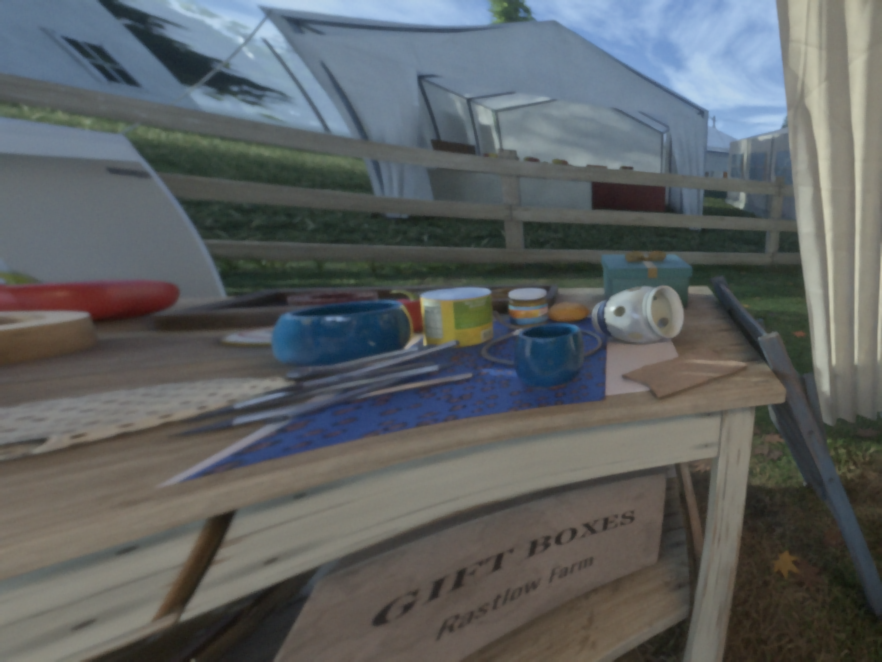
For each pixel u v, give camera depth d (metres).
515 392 0.634
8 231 2.517
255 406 0.619
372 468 0.538
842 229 1.474
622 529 0.900
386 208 3.437
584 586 0.907
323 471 0.527
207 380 0.690
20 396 0.693
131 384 0.699
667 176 4.017
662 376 0.704
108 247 2.564
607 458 0.670
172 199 2.553
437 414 0.582
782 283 4.083
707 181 4.154
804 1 1.231
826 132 1.373
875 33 1.325
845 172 1.408
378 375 0.630
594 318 0.808
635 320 0.776
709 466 1.494
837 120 1.360
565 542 0.865
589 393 0.643
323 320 0.673
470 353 0.745
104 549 0.540
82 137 2.405
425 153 3.408
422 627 0.825
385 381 0.628
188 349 0.780
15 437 0.611
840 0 1.252
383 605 0.794
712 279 1.130
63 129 2.377
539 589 0.875
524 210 3.703
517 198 3.682
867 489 1.444
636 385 0.679
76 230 2.537
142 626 0.569
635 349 0.809
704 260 4.370
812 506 1.357
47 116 11.426
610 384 0.676
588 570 0.900
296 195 3.326
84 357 0.772
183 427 0.604
